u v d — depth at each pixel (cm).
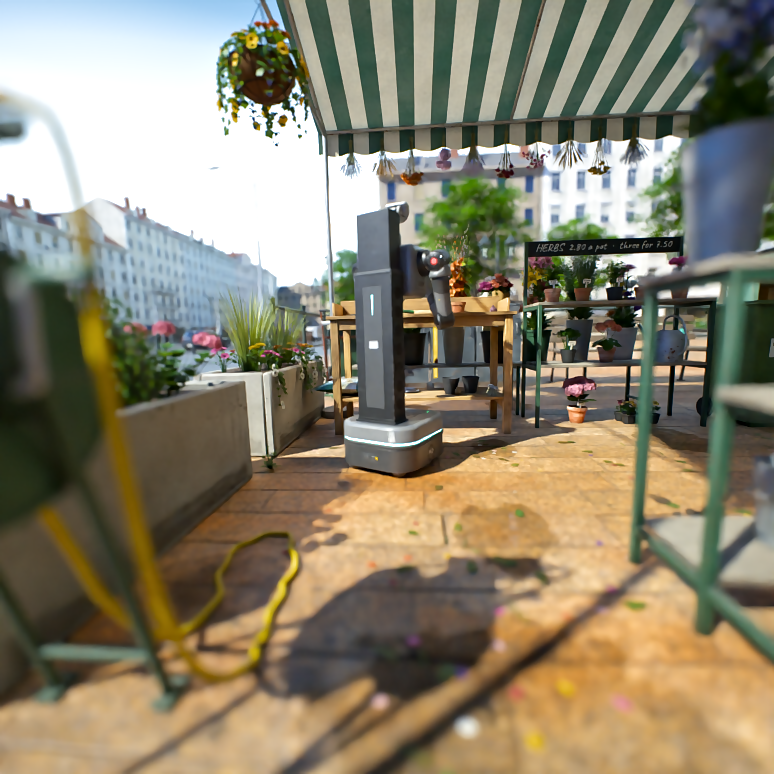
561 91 261.8
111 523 98.1
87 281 41.3
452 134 291.7
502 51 235.3
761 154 74.9
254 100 177.3
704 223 81.7
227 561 112.8
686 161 83.9
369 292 177.7
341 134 297.2
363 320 181.7
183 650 57.0
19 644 74.3
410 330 310.1
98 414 59.3
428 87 258.2
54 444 51.8
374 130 291.1
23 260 47.6
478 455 208.5
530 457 203.7
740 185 76.6
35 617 77.7
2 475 45.1
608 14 213.2
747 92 74.3
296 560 112.5
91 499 54.0
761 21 74.6
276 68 164.8
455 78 252.0
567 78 252.2
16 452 46.8
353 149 297.9
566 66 244.1
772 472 87.9
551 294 262.3
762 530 91.9
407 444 175.4
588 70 246.2
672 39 225.7
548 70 247.3
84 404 56.8
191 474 133.8
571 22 218.4
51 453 51.0
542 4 207.9
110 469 98.2
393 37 225.5
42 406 47.9
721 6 76.4
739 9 75.2
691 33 78.9
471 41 228.5
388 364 177.4
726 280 73.5
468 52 235.0
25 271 40.9
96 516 54.8
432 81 253.8
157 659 66.8
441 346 458.6
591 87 258.2
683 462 188.4
